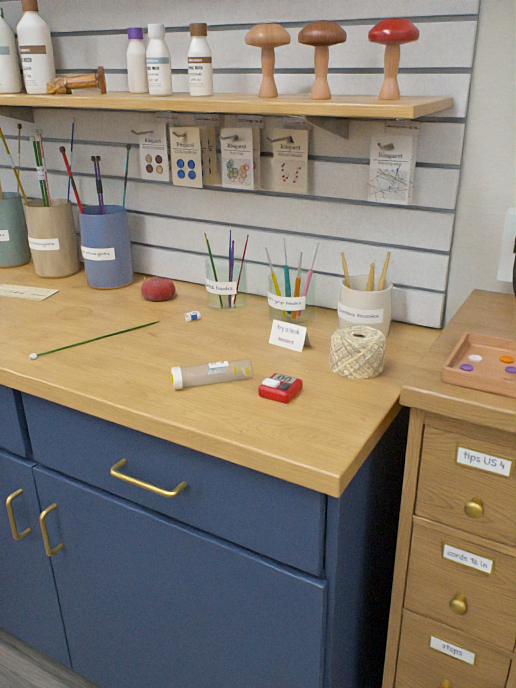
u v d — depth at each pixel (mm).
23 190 1423
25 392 1066
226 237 1321
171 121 1279
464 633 908
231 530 929
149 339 1145
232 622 1012
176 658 1138
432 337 1137
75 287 1412
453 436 799
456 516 842
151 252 1442
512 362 828
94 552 1145
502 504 800
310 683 969
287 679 995
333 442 832
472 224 1075
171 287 1320
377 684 1325
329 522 848
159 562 1053
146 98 1049
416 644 965
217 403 929
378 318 1091
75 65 1353
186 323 1212
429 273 1126
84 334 1169
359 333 1013
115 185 1422
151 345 1121
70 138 1437
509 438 759
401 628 970
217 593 1004
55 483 1125
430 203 1079
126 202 1424
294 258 1256
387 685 1028
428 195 1076
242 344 1120
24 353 1097
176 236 1388
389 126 1063
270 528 885
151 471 973
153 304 1308
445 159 1040
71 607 1267
